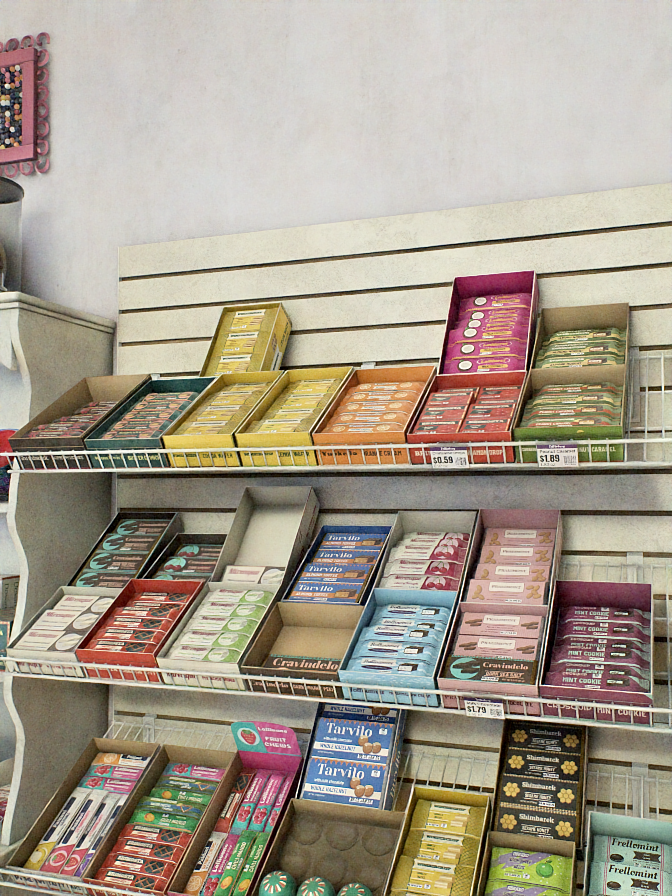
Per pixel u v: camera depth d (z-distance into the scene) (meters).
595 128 1.709
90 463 1.629
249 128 1.971
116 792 1.776
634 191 1.660
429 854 1.477
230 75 1.994
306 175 1.917
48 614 1.721
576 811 1.496
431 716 1.749
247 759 1.767
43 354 1.836
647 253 1.647
